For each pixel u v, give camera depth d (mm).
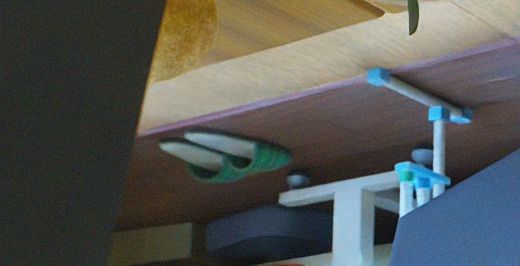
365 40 2017
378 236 3310
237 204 2995
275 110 2343
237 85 2215
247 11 377
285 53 2070
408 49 2054
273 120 2398
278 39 398
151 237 3193
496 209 74
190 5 325
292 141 2525
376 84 2143
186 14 324
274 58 2092
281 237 2959
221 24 386
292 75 2168
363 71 2150
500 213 73
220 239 3067
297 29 390
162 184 2826
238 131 2462
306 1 370
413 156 2513
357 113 2360
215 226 3083
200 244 3167
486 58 2093
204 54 337
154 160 2648
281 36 395
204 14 330
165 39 322
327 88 2228
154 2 51
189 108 2333
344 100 2291
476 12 1912
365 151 2590
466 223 75
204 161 2601
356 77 2176
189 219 3133
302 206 3013
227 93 2255
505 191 74
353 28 1970
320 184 2829
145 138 2503
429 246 76
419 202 2179
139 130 2457
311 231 2995
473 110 2345
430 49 2055
